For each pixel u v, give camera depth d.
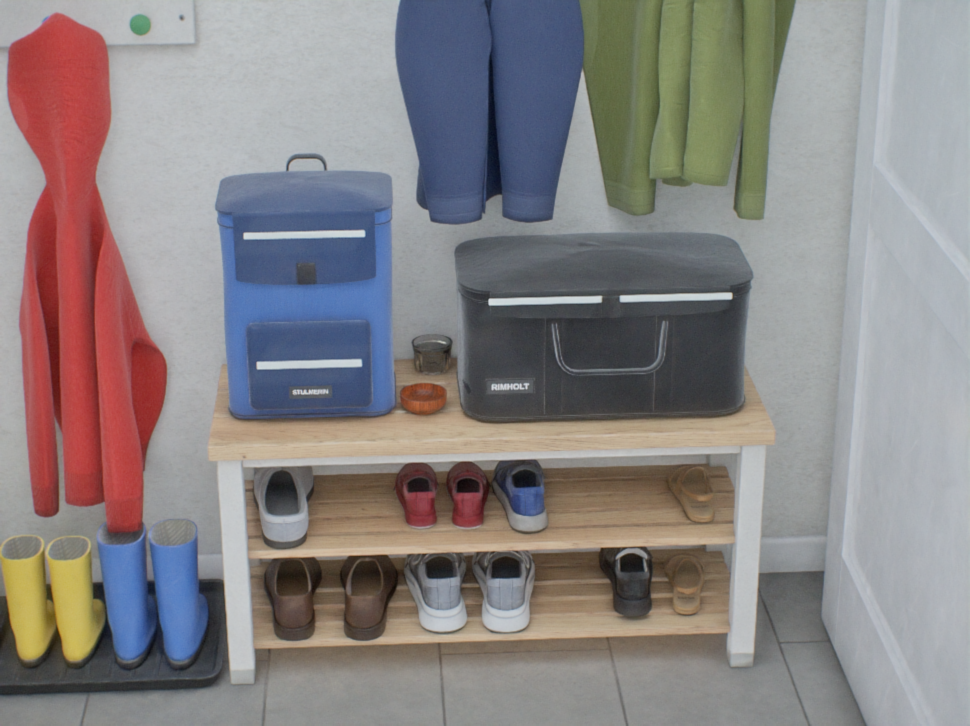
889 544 3.034
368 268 3.090
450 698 3.268
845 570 3.285
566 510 3.362
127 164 3.281
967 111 2.575
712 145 3.127
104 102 3.175
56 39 3.079
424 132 3.114
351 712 3.230
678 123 3.143
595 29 3.231
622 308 3.102
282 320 3.130
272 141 3.279
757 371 3.501
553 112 3.128
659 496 3.403
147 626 3.362
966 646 2.643
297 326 3.108
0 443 3.472
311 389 3.147
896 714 2.978
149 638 3.384
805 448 3.569
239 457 3.124
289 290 3.110
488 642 3.432
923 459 2.829
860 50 3.274
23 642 3.331
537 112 3.122
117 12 3.159
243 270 3.080
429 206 3.173
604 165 3.321
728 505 3.376
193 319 3.399
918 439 2.853
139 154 3.275
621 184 3.300
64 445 3.316
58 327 3.340
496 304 3.087
